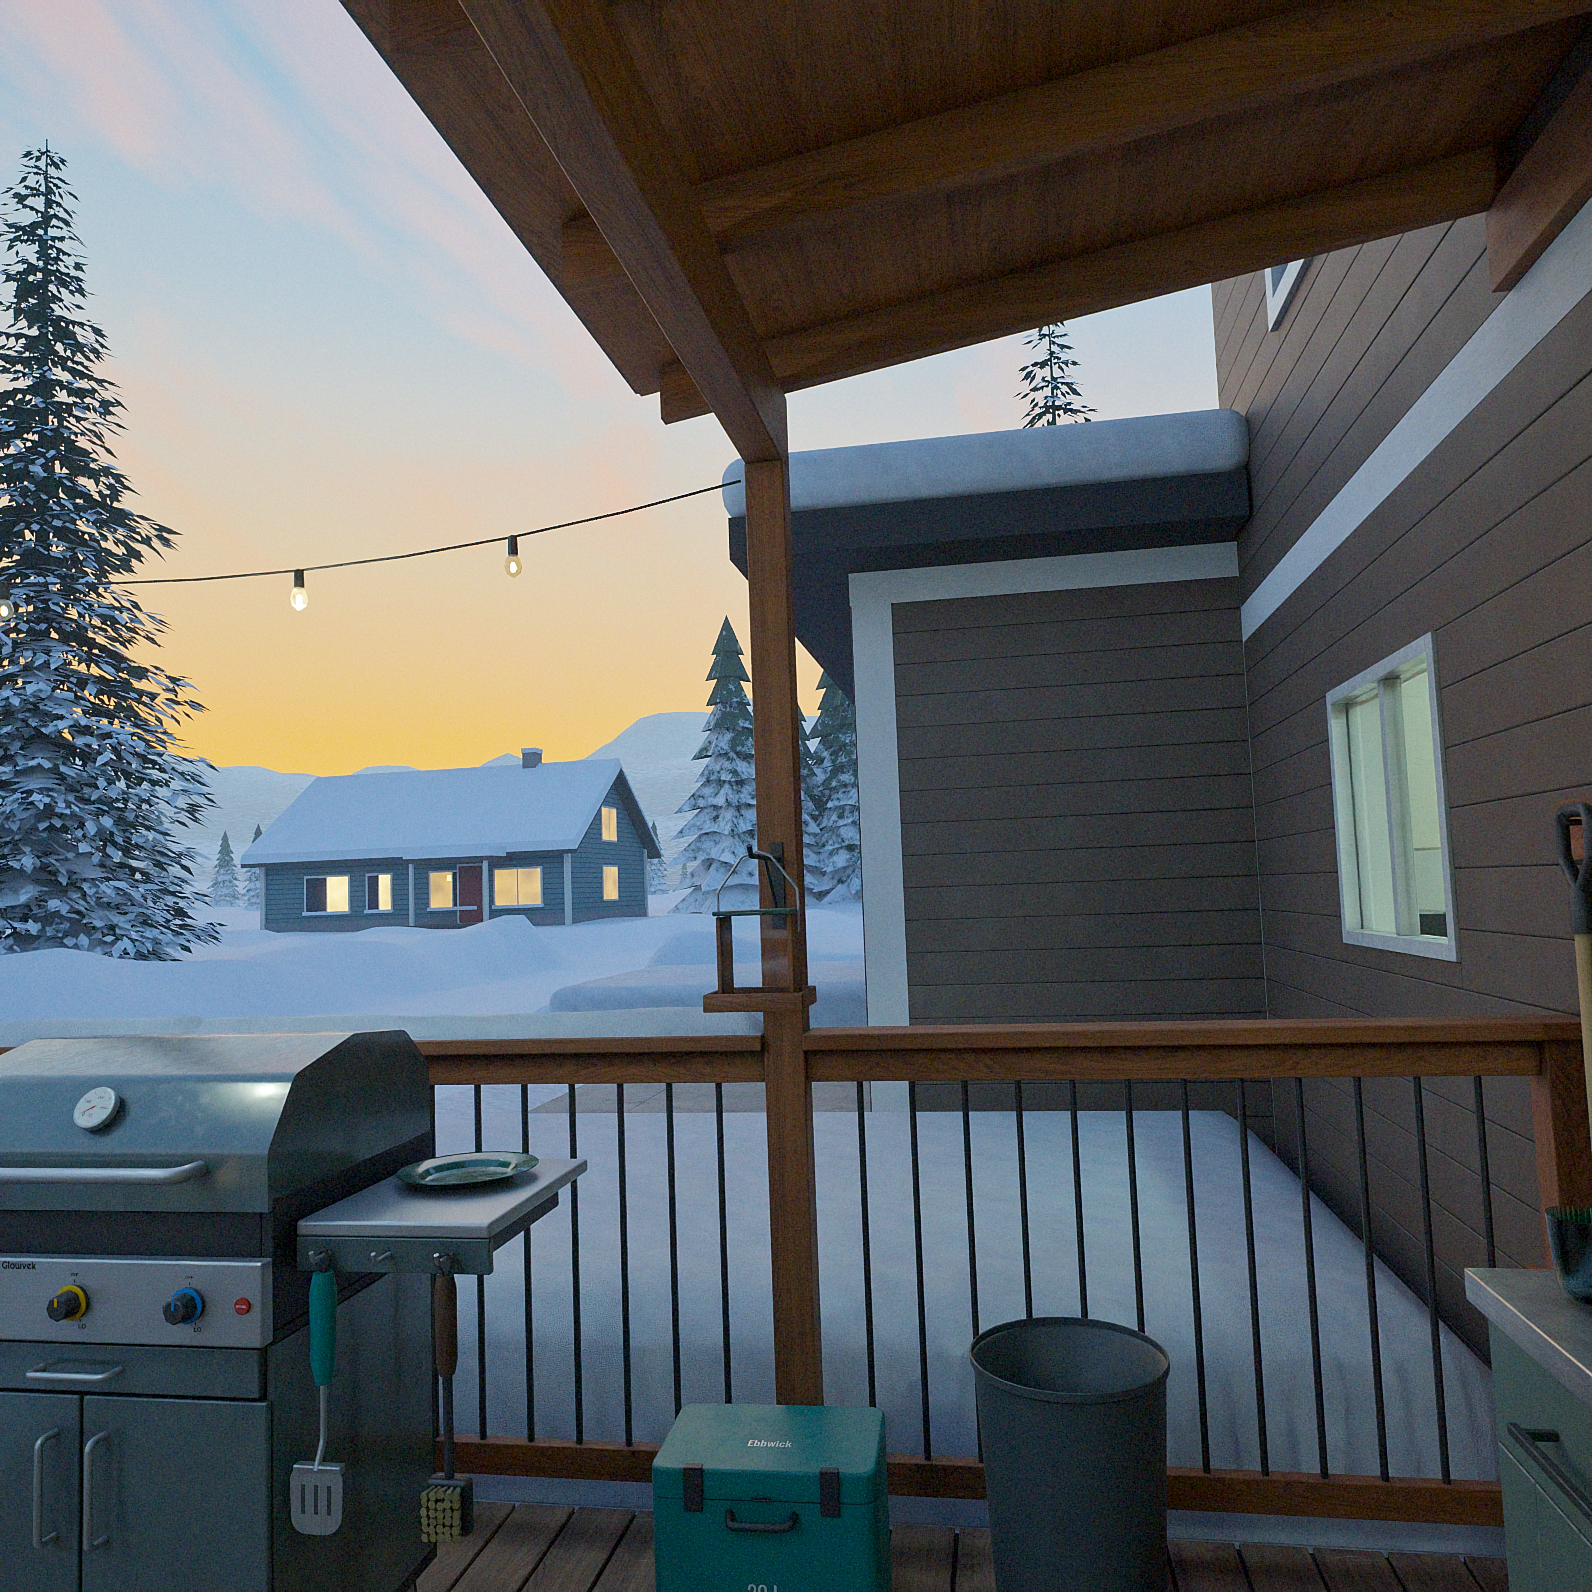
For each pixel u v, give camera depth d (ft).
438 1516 5.767
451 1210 6.260
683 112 6.295
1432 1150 10.546
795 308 8.516
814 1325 8.237
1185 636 17.621
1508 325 8.219
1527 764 8.266
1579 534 7.385
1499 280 8.029
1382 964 11.692
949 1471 8.081
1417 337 9.944
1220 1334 8.645
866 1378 8.824
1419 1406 8.144
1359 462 11.639
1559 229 7.382
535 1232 11.250
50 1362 6.158
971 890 17.920
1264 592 15.940
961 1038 8.104
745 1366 9.005
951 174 6.656
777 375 8.868
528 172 6.539
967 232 7.948
